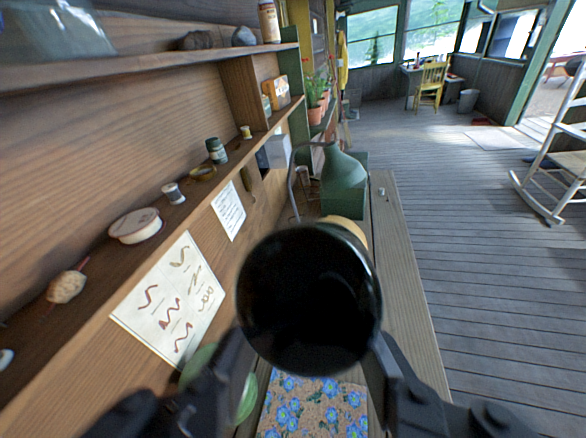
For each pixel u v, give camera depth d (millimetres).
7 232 232
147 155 386
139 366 379
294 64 999
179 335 464
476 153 2773
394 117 4448
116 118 336
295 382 519
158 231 315
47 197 262
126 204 352
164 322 426
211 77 552
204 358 452
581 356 1063
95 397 314
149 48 387
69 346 200
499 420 57
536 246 1581
